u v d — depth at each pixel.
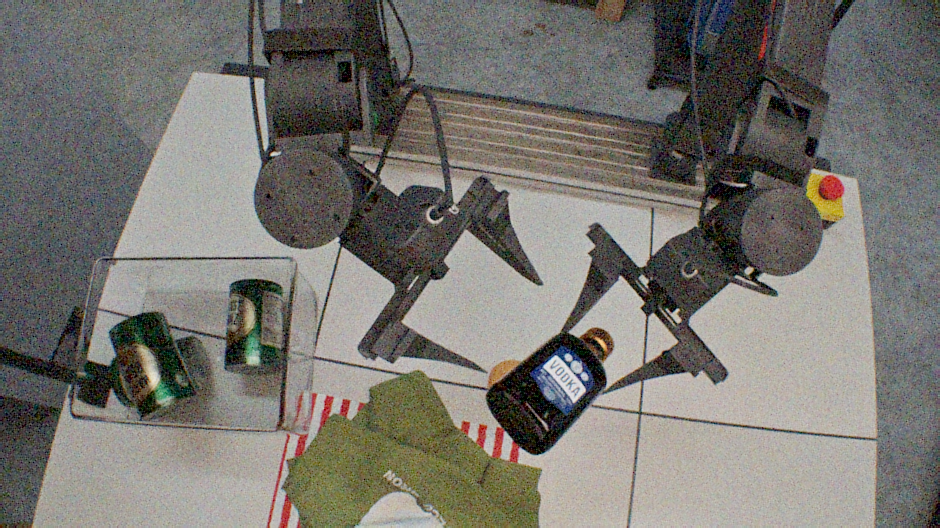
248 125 0.865
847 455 0.688
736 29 0.559
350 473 0.672
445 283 0.773
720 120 0.648
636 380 0.450
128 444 0.678
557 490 0.675
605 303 0.767
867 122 1.770
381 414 0.678
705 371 0.438
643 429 0.704
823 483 0.674
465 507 0.649
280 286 0.710
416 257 0.332
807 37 0.407
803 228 0.356
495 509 0.642
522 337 0.747
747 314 0.764
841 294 0.777
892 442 1.361
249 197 0.817
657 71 1.700
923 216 1.635
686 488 0.675
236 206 0.812
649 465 0.687
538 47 1.834
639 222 0.814
